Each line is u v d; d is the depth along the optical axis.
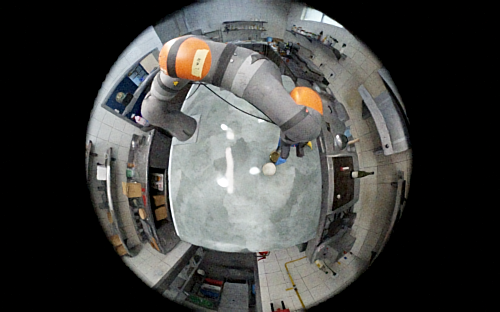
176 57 0.065
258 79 0.138
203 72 0.119
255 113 0.665
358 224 0.333
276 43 1.400
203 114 0.671
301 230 0.483
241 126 0.642
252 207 0.534
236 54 0.101
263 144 0.615
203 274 0.818
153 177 0.841
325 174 0.654
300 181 0.563
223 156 0.599
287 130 0.204
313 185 0.555
